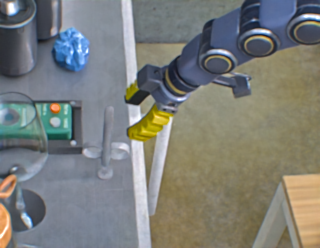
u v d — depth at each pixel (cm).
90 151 109.6
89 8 127.9
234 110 234.6
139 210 110.5
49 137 107.7
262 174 220.6
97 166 108.1
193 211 210.1
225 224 208.6
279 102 238.7
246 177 219.3
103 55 121.6
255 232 208.1
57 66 119.0
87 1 128.9
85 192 105.1
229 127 230.2
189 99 235.4
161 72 86.1
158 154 135.0
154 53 246.0
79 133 109.6
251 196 215.3
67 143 107.6
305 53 253.6
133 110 122.1
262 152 225.6
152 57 244.8
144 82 85.1
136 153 116.8
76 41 116.1
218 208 211.6
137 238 101.6
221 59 78.9
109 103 115.5
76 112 112.0
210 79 83.2
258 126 231.7
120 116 114.2
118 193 105.6
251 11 76.6
